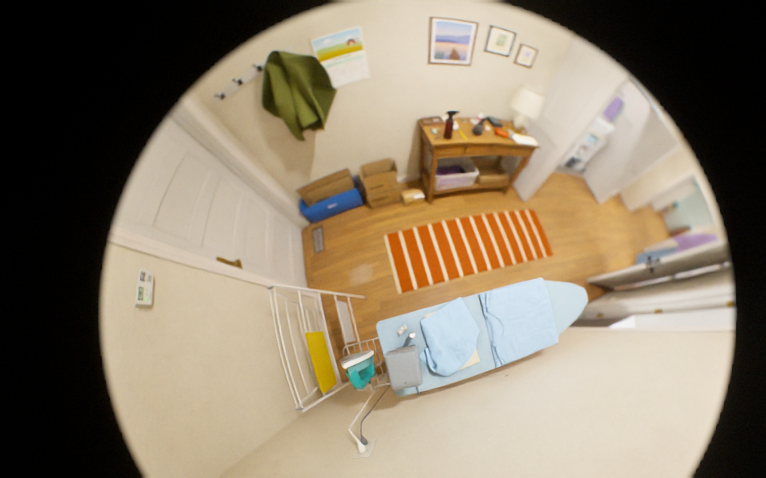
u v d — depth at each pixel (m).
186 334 0.340
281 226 1.337
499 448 0.377
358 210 1.730
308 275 1.695
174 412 0.184
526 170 1.418
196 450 0.205
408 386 0.555
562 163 1.716
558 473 0.214
